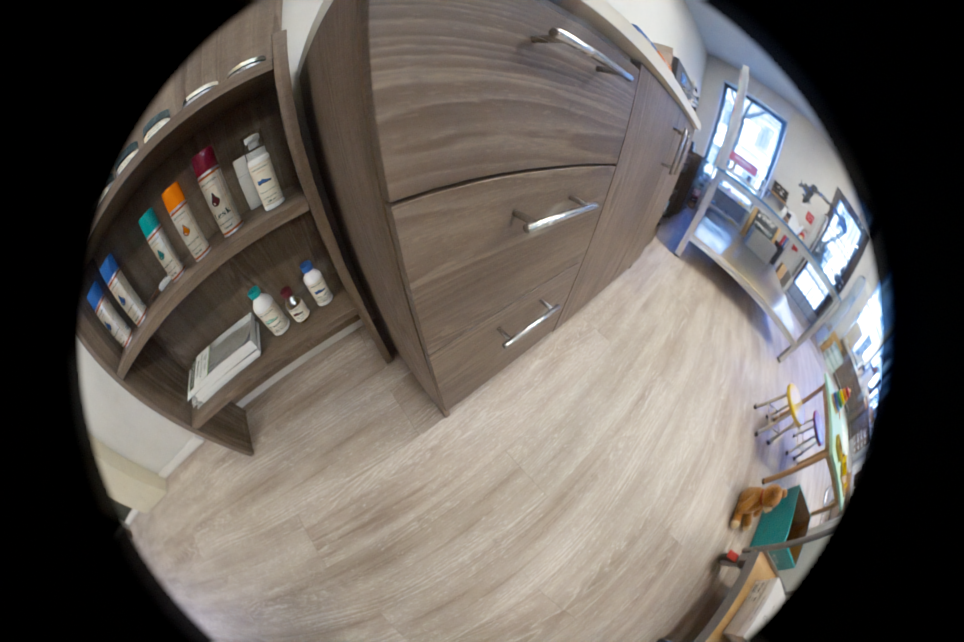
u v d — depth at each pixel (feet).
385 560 1.452
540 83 0.479
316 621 0.826
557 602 1.225
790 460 1.411
